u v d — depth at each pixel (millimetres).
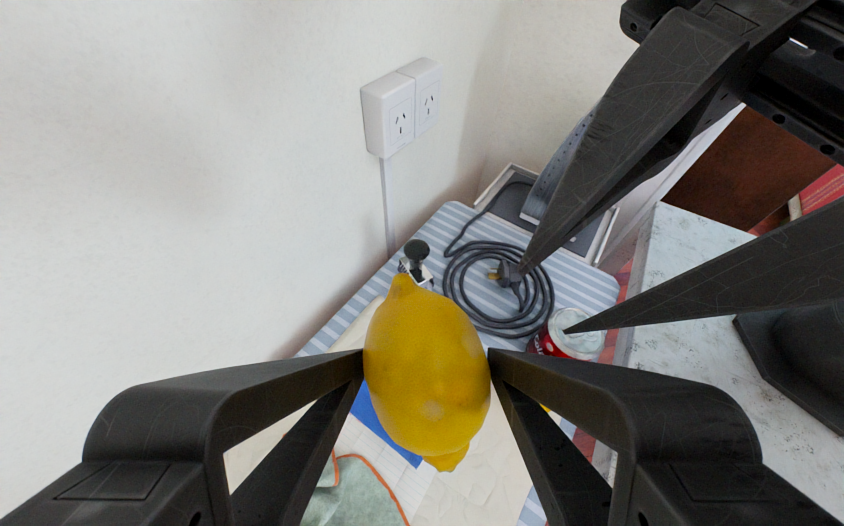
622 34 484
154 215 210
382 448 340
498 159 763
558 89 586
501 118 688
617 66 514
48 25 137
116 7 151
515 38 570
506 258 521
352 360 106
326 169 327
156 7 163
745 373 388
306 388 74
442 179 612
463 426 96
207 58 192
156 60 173
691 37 70
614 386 52
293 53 236
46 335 192
